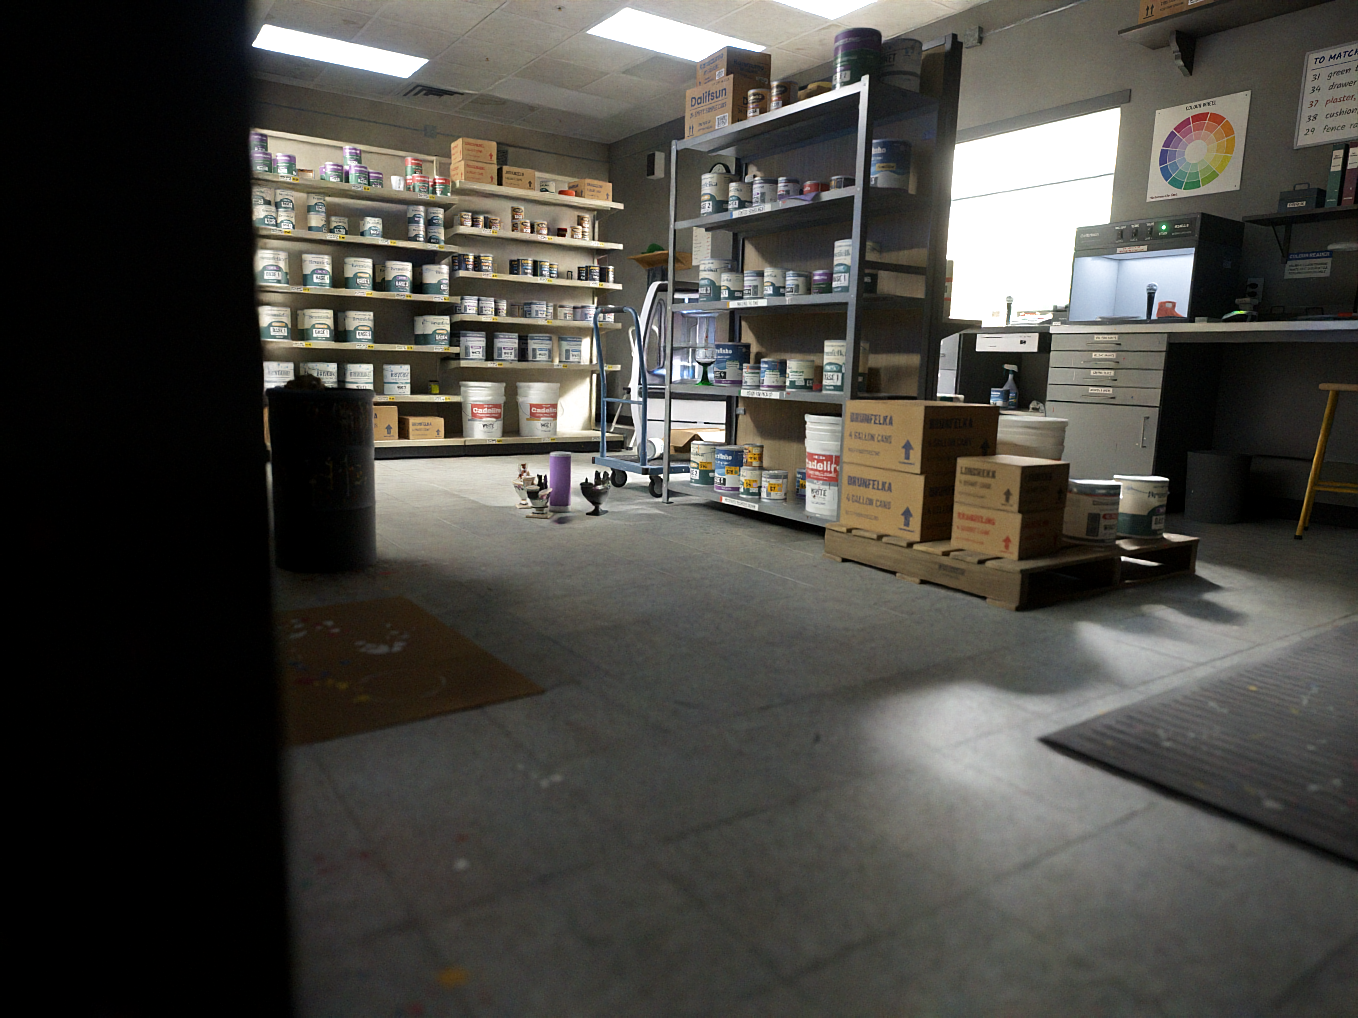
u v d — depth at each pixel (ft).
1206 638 7.422
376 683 5.824
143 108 1.517
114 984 1.691
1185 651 7.052
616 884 3.686
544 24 19.703
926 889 3.714
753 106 11.626
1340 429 13.147
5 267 1.445
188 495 1.641
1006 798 4.528
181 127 1.552
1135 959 3.306
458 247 18.775
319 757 4.765
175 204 1.563
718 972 3.170
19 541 1.508
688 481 13.878
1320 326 11.724
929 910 3.569
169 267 1.572
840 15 18.717
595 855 3.897
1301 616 8.207
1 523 1.491
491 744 4.987
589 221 21.878
